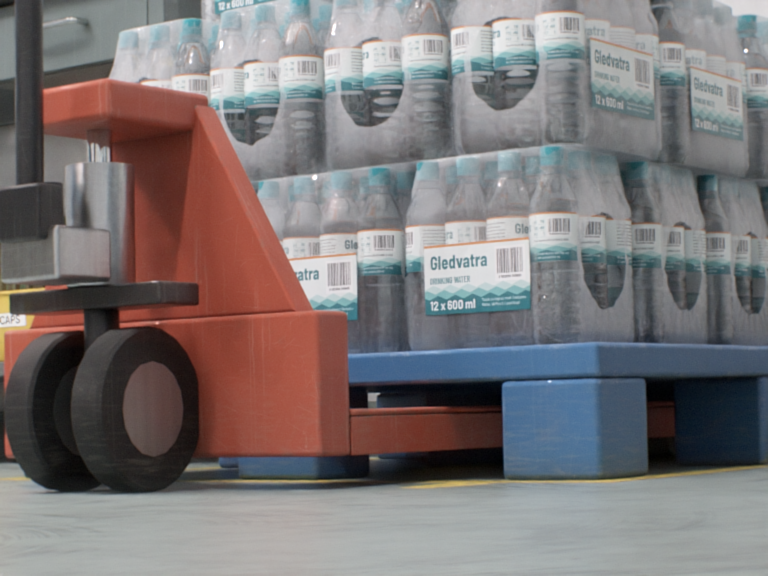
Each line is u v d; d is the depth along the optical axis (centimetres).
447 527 144.5
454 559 113.4
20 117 221.0
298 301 225.4
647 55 256.2
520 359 232.1
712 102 271.8
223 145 233.8
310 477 251.3
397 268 257.8
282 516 165.8
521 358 232.1
